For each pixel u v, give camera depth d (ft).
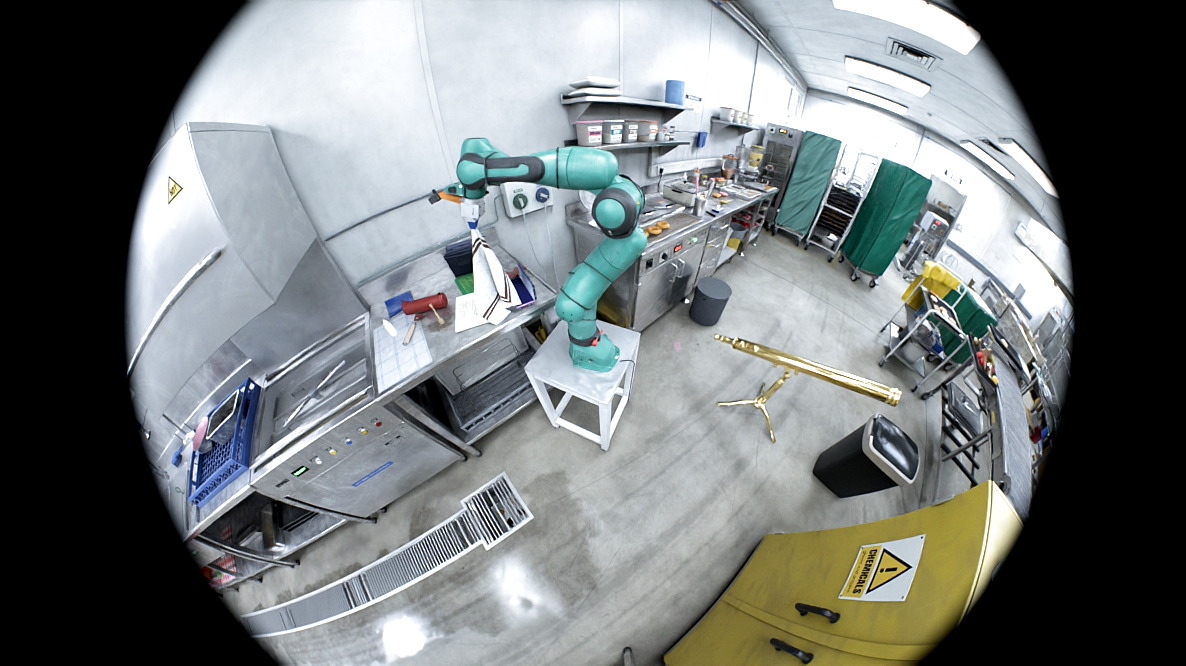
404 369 2.478
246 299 0.879
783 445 4.244
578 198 5.379
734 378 5.572
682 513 3.570
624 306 5.531
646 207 5.589
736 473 3.983
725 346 6.314
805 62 7.066
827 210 9.538
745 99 7.355
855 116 9.856
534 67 3.070
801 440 4.251
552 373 3.137
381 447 2.506
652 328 6.875
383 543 2.784
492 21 2.182
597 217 1.703
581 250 5.760
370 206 2.733
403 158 2.715
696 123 6.446
